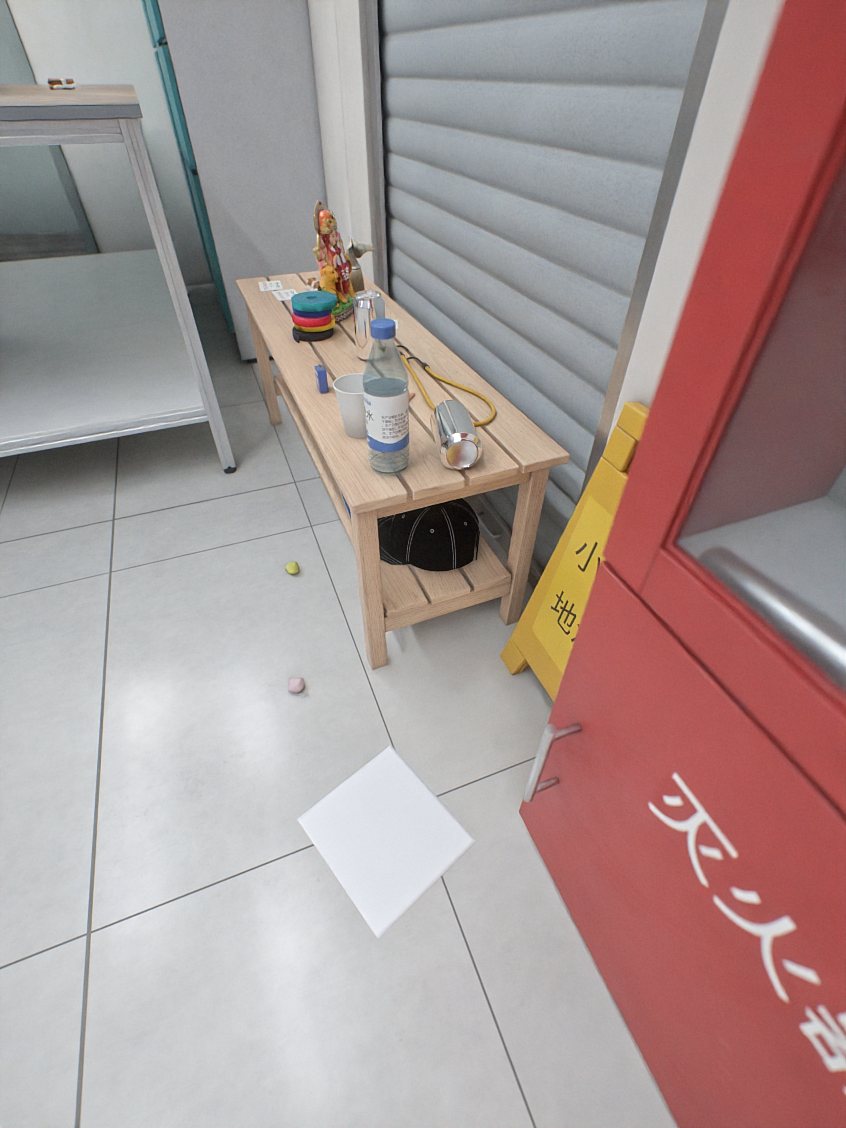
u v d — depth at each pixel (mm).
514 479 896
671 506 356
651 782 460
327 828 861
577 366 902
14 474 1608
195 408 1449
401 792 904
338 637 1150
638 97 662
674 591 374
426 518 1028
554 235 872
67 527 1423
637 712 453
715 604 342
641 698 443
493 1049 667
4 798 895
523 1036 676
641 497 382
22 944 746
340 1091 640
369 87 1368
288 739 975
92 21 2259
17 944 746
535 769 590
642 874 513
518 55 845
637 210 702
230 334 2459
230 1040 673
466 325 1253
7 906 780
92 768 934
